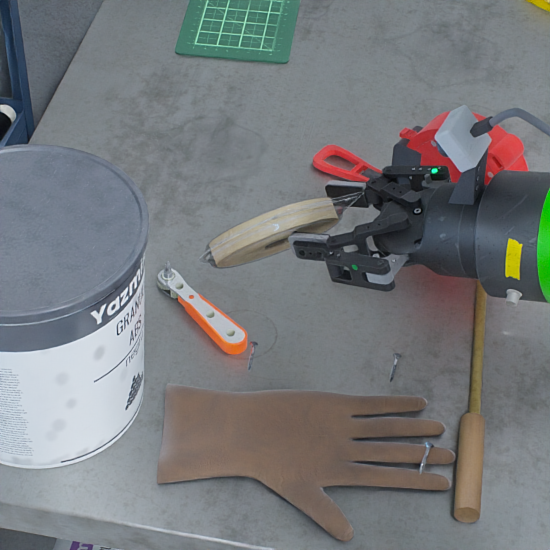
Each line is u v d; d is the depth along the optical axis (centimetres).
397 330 125.9
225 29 159.2
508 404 119.8
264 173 141.4
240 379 121.3
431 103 150.4
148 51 156.4
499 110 149.7
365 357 123.4
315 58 156.0
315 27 160.4
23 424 109.1
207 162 142.5
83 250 104.0
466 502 109.6
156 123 147.0
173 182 140.2
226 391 118.6
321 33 159.6
